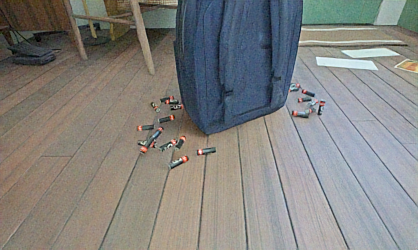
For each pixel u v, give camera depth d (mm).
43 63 1098
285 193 475
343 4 1566
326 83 889
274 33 546
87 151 593
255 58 580
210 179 509
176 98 813
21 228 423
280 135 632
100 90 876
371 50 1187
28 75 1006
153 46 1318
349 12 1593
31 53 1077
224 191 482
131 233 411
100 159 568
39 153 590
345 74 953
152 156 573
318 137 622
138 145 608
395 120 679
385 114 706
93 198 474
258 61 588
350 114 710
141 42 910
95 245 395
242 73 578
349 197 464
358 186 486
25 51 1079
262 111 695
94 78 968
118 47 1315
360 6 1570
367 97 794
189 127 670
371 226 414
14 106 789
